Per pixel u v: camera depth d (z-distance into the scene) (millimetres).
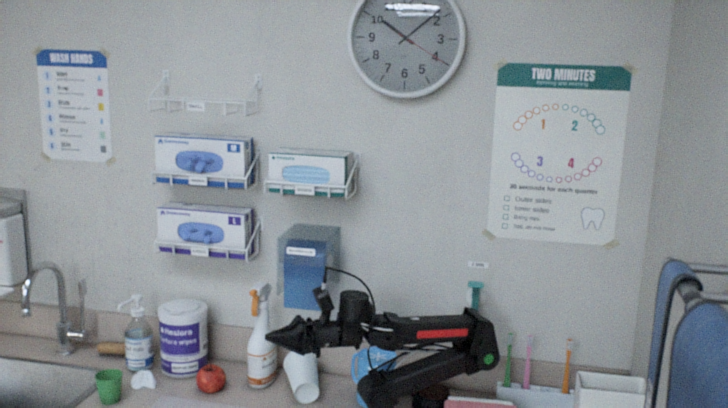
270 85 1815
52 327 2097
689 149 1335
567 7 1623
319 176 1723
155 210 1963
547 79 1664
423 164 1773
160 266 1997
